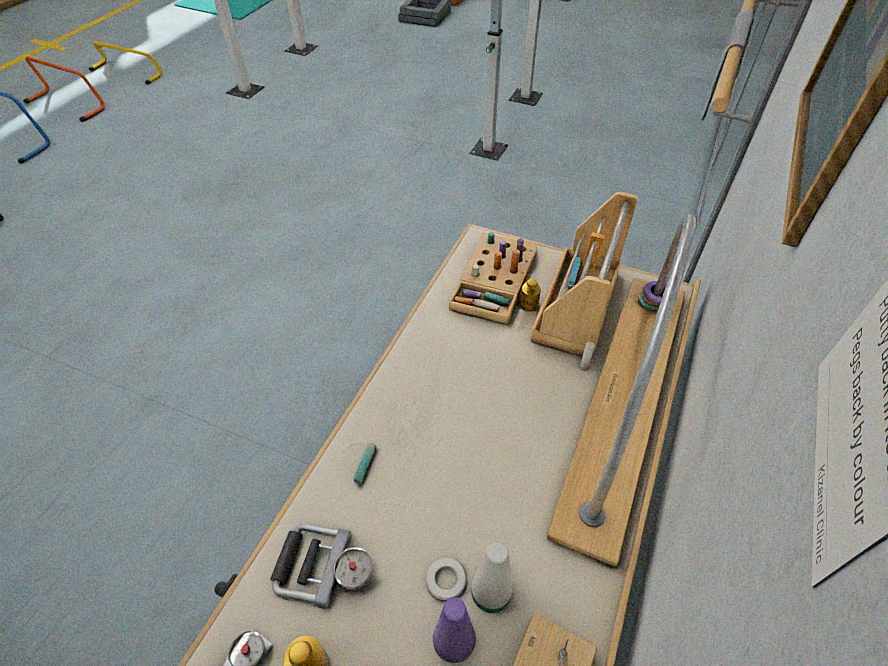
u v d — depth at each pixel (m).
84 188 3.065
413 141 3.370
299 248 2.771
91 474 2.019
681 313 1.470
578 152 3.298
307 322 2.468
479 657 0.972
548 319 1.328
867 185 0.584
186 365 2.320
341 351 2.367
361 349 2.374
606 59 4.024
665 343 1.375
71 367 2.314
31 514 1.929
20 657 1.664
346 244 2.791
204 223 2.888
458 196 3.036
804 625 0.412
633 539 1.095
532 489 1.162
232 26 3.452
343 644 0.984
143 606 1.745
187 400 2.213
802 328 0.633
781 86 1.459
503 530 1.109
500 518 1.124
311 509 1.135
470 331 1.430
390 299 2.556
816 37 1.194
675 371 1.325
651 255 2.742
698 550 0.760
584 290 1.226
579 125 3.481
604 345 1.402
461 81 3.829
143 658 1.658
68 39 4.174
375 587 1.042
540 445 1.226
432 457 1.208
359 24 4.385
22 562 1.830
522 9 4.565
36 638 1.694
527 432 1.246
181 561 1.828
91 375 2.289
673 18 4.445
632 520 1.122
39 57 3.994
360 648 0.980
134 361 2.333
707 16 4.463
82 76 3.403
